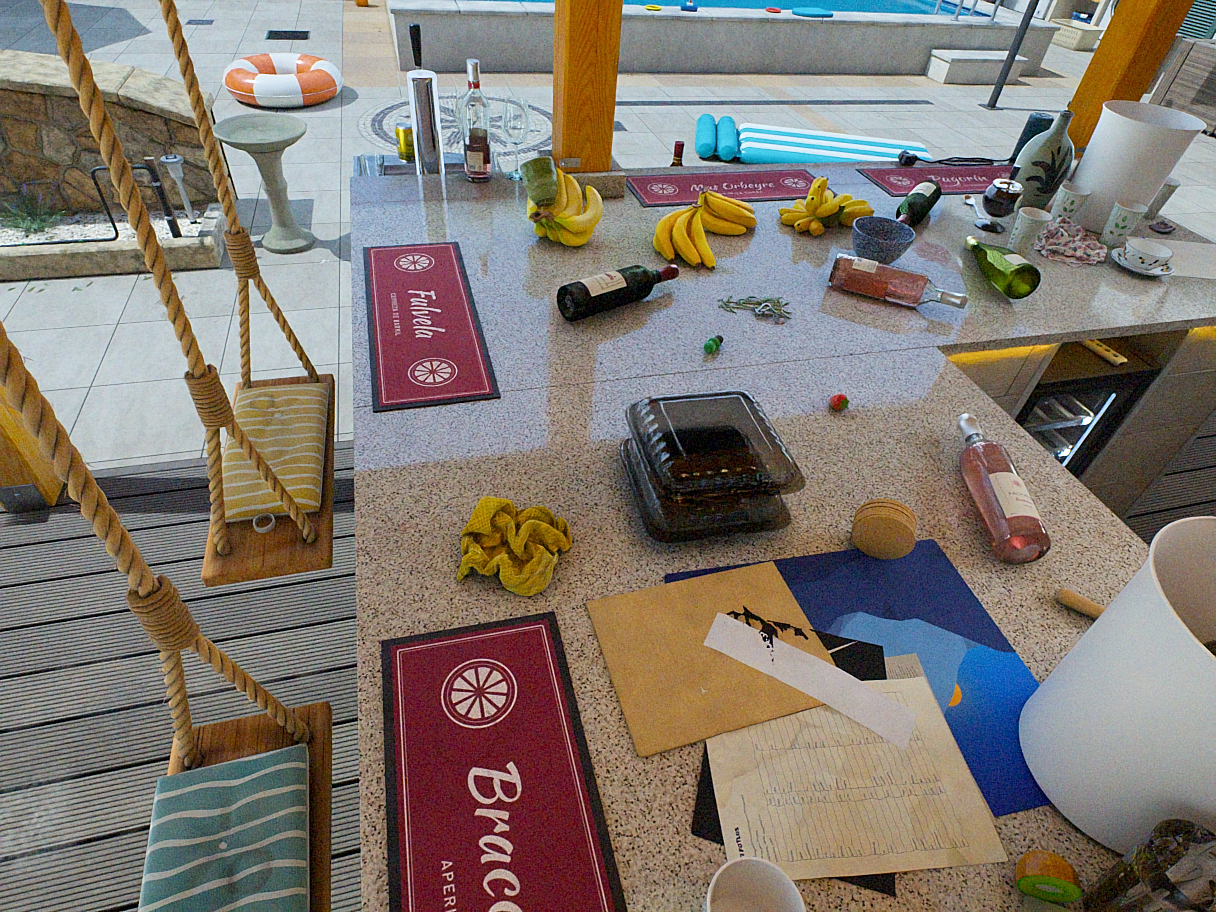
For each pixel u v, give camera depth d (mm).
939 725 818
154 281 946
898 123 5843
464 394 1221
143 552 2060
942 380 1365
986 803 757
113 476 2278
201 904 859
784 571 979
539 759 757
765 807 737
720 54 6569
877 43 6888
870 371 1370
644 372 1315
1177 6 2008
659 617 904
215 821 928
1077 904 690
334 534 2161
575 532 1008
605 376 1296
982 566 1014
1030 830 741
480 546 957
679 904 668
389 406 1184
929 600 958
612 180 1884
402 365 1271
